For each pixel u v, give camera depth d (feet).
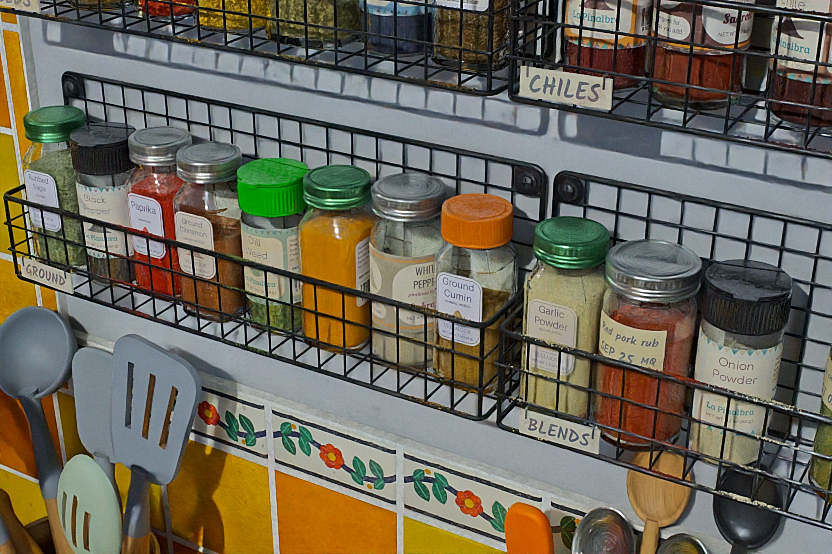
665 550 2.496
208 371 3.050
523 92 2.003
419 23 2.179
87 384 3.012
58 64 2.893
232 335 2.956
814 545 2.373
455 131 2.414
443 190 2.359
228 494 3.143
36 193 2.795
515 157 2.369
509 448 2.662
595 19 1.966
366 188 2.416
